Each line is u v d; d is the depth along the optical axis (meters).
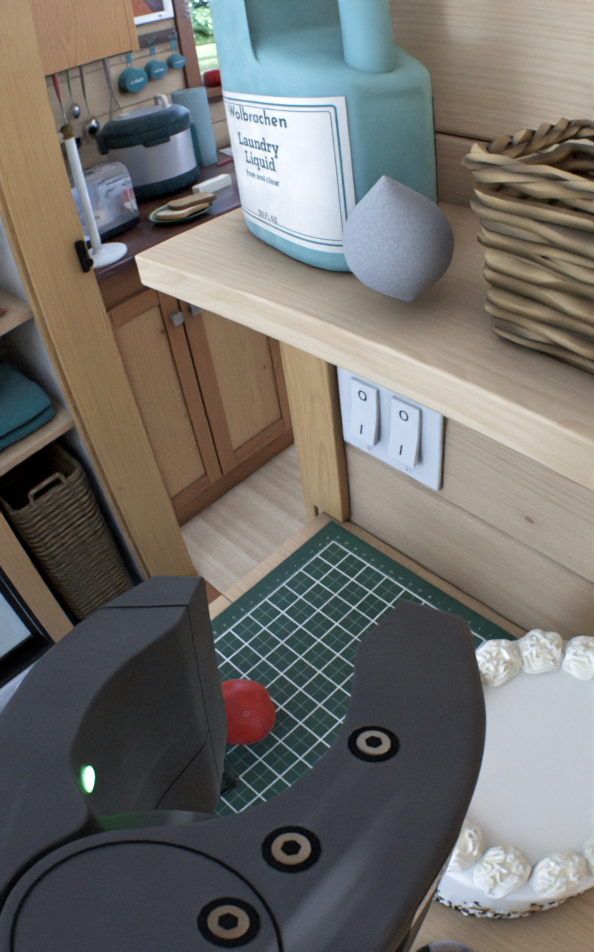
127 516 1.532
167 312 1.558
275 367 1.945
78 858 0.072
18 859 0.071
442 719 0.099
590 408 0.216
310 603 0.640
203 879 0.071
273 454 2.167
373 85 0.241
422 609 0.137
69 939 0.060
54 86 1.481
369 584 0.649
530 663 0.418
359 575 0.659
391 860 0.073
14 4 0.741
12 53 0.801
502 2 0.255
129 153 1.547
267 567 0.685
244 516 1.994
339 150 0.259
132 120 1.499
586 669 0.402
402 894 0.068
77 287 1.156
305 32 0.258
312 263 0.314
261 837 0.078
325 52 0.249
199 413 1.802
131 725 0.117
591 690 0.401
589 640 0.412
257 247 0.350
